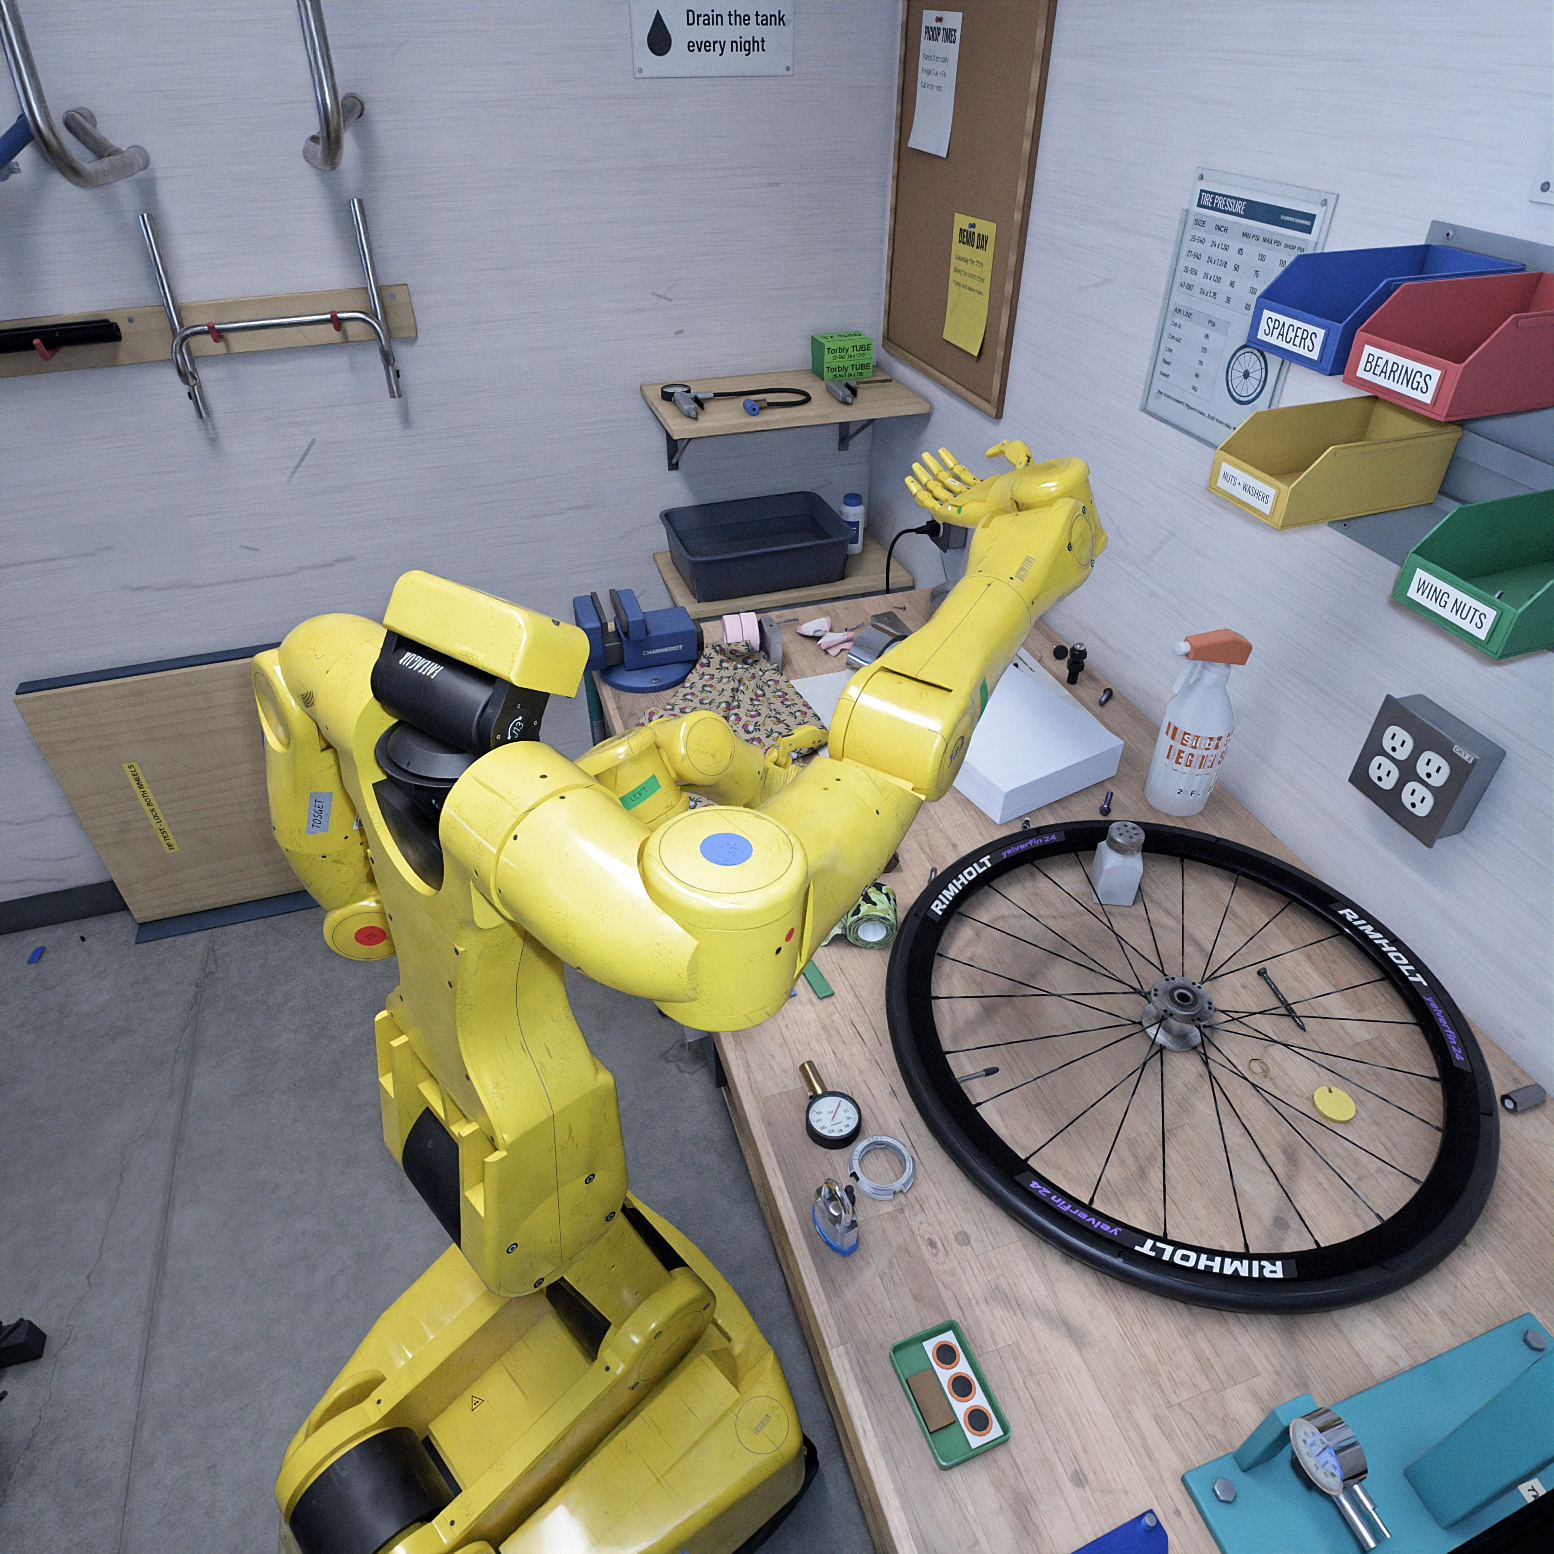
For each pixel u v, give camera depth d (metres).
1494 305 0.794
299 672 0.746
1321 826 1.174
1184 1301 0.762
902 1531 0.660
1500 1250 0.811
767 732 1.375
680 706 1.459
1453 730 0.948
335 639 0.740
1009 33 1.429
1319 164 0.993
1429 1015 0.969
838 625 1.659
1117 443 1.407
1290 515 0.886
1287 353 0.842
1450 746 0.933
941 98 1.647
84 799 2.085
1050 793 1.275
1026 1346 0.757
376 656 0.711
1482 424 0.883
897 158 1.833
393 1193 1.794
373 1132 1.893
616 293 1.896
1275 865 1.140
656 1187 1.809
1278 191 1.045
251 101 1.544
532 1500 1.099
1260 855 1.156
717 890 0.523
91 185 1.340
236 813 2.222
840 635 1.594
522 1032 0.777
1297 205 1.024
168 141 1.540
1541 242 0.802
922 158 1.751
